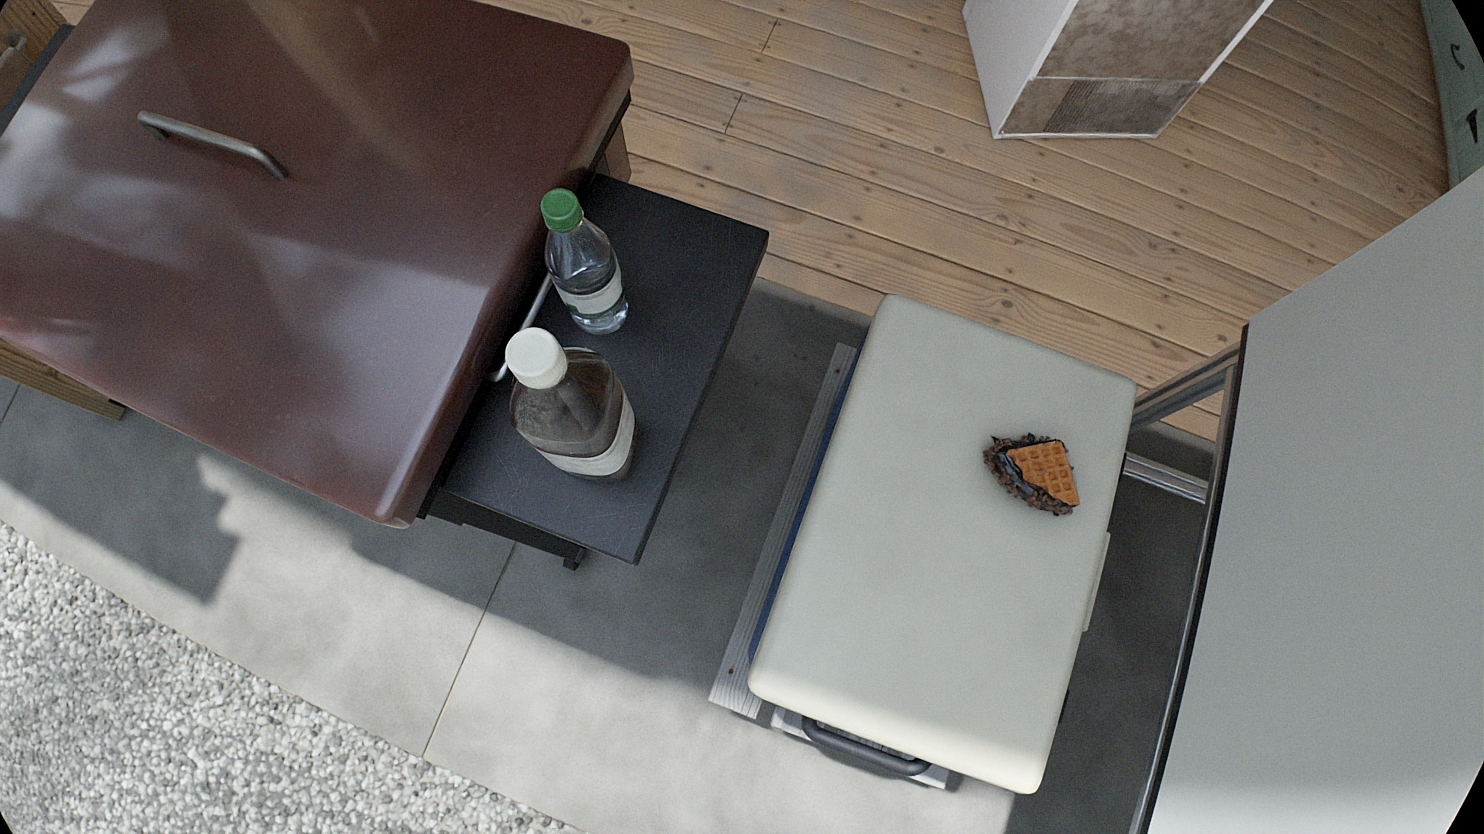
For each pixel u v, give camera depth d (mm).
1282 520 702
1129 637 1520
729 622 1523
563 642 1507
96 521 1557
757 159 1839
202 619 1503
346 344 657
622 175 920
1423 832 392
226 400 641
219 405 640
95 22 774
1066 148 1865
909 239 1780
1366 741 493
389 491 620
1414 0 2122
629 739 1455
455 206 696
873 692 850
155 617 1501
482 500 714
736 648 1252
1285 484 717
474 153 713
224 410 638
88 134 725
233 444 630
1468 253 535
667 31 1953
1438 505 504
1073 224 1800
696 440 1632
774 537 1306
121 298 669
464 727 1456
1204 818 645
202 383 645
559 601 1530
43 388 1387
